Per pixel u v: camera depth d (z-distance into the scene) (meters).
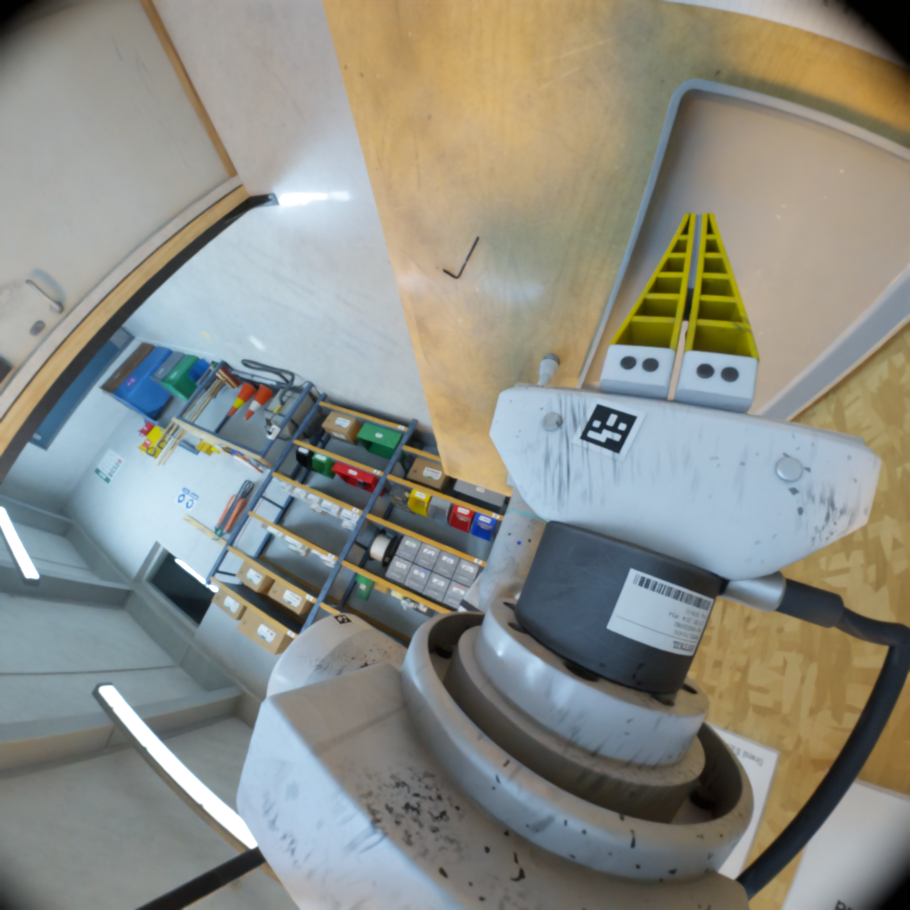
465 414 0.686
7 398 0.731
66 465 3.489
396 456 2.564
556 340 0.417
